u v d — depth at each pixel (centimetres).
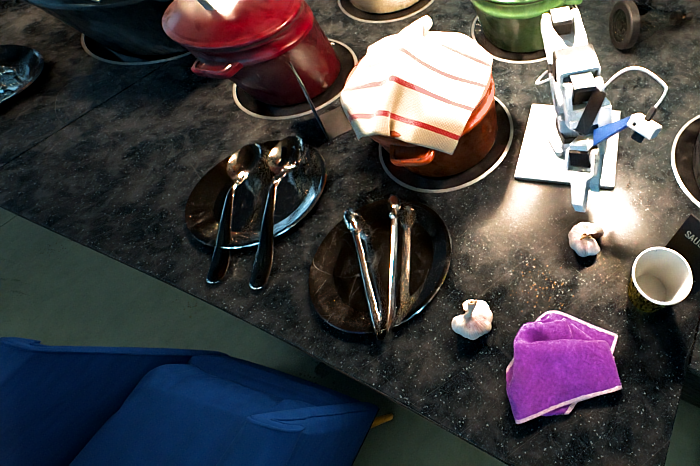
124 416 87.2
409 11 84.9
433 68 50.4
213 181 62.1
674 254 44.0
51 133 69.3
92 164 65.7
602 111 43.0
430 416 44.6
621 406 44.3
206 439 83.9
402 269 53.7
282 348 136.3
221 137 68.0
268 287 53.5
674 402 44.2
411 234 56.4
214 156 65.9
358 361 48.0
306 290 53.1
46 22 84.8
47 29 83.6
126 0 69.0
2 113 71.9
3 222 167.7
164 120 70.4
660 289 50.4
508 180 61.0
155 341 140.1
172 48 77.9
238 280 54.3
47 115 71.5
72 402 85.4
